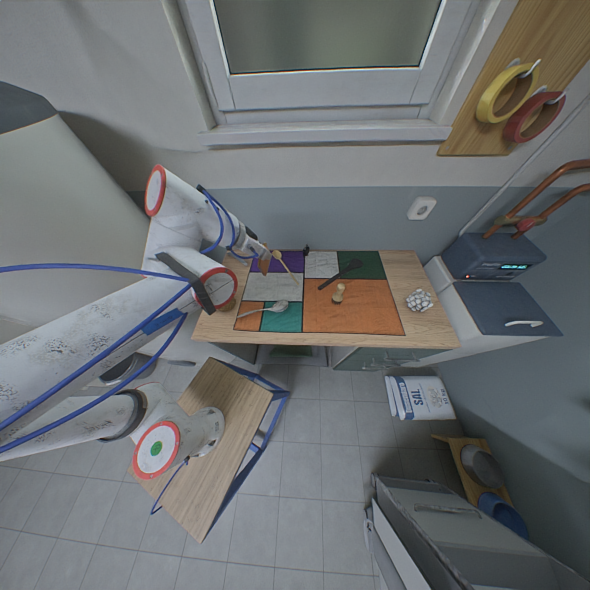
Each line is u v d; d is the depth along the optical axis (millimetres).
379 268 823
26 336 138
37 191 316
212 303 251
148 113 473
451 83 430
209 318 697
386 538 644
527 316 636
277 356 1307
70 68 401
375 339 627
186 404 593
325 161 565
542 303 763
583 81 389
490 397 975
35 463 1095
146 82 422
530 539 765
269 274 821
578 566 616
